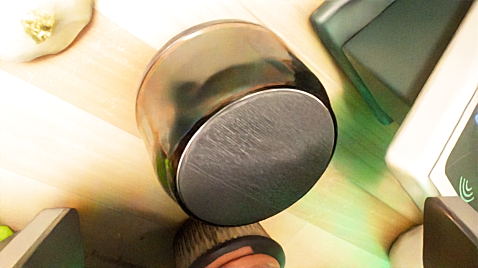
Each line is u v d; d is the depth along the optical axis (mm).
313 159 186
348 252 363
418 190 173
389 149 173
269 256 252
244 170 172
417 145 167
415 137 169
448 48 184
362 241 363
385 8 229
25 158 208
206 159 164
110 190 237
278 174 181
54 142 210
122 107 214
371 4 224
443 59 183
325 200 315
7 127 197
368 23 230
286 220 309
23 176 213
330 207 322
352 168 308
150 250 273
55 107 201
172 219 266
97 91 205
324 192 310
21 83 189
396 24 217
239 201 181
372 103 264
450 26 199
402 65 201
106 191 236
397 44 210
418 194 178
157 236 269
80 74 197
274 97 162
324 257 353
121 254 265
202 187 170
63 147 213
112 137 221
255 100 159
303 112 171
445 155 165
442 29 201
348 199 325
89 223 243
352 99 272
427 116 171
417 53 200
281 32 227
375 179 325
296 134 174
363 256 376
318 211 318
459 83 172
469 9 192
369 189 329
